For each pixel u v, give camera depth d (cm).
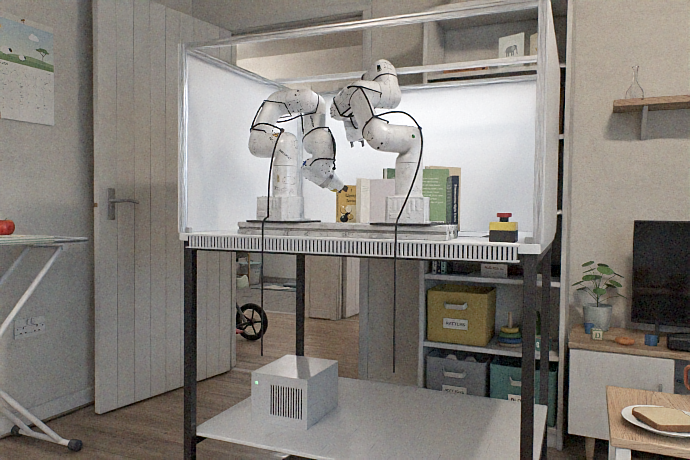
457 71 255.4
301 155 263.8
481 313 247.6
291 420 196.3
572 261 259.3
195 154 194.4
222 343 334.2
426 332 262.2
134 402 285.9
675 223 225.6
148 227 287.3
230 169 214.0
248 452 228.8
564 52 255.3
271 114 189.9
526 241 144.6
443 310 254.7
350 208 221.6
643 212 246.7
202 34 314.3
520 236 185.1
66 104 267.5
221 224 209.5
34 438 241.2
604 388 215.2
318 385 202.0
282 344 409.5
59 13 263.1
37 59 252.6
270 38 171.9
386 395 231.5
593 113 253.9
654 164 244.5
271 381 199.0
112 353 271.9
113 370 272.6
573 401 219.9
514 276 251.2
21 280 249.0
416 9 286.8
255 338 417.4
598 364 215.8
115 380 273.7
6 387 244.1
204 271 320.4
